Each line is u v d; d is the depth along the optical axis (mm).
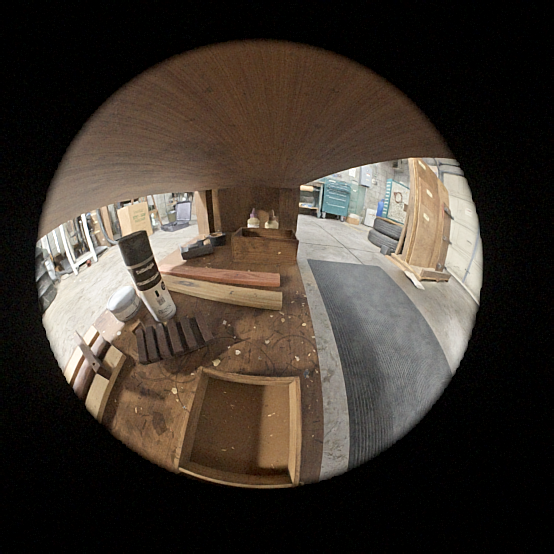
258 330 243
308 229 1682
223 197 819
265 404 116
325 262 845
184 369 155
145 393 91
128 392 74
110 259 849
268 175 268
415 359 164
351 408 146
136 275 168
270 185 530
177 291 326
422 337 219
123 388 75
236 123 52
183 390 122
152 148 55
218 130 59
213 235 657
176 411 87
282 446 54
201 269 410
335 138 56
